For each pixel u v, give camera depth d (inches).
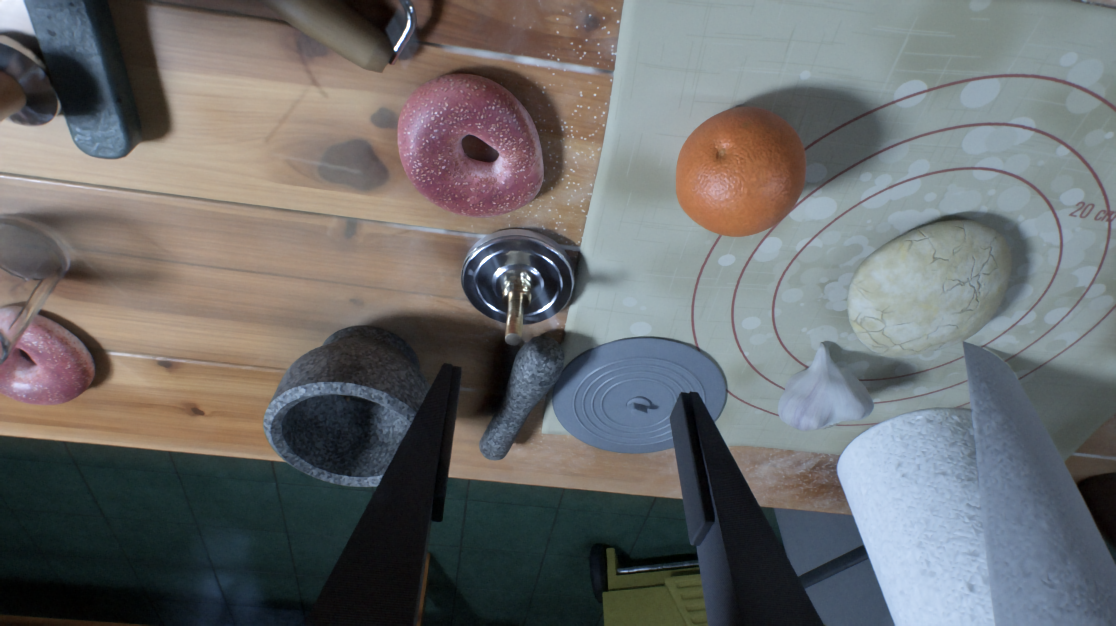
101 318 21.01
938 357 21.90
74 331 21.39
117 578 106.15
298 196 17.99
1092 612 17.28
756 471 26.27
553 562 101.76
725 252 19.10
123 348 21.89
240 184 17.75
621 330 21.17
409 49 15.35
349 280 19.91
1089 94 15.93
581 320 20.89
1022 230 18.54
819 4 14.60
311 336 21.47
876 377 22.55
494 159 17.21
